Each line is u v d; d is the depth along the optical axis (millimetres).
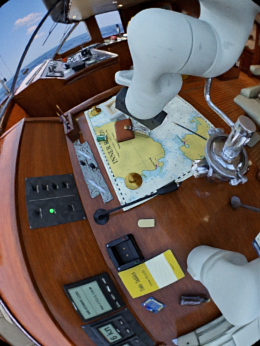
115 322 215
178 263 325
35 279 223
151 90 132
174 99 610
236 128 201
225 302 73
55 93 1097
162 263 326
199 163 325
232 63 64
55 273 270
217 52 60
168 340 171
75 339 123
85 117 677
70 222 402
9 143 483
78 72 1019
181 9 1085
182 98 605
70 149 595
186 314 227
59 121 688
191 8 894
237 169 260
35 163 465
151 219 389
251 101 881
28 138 516
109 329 187
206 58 67
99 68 1085
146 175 467
